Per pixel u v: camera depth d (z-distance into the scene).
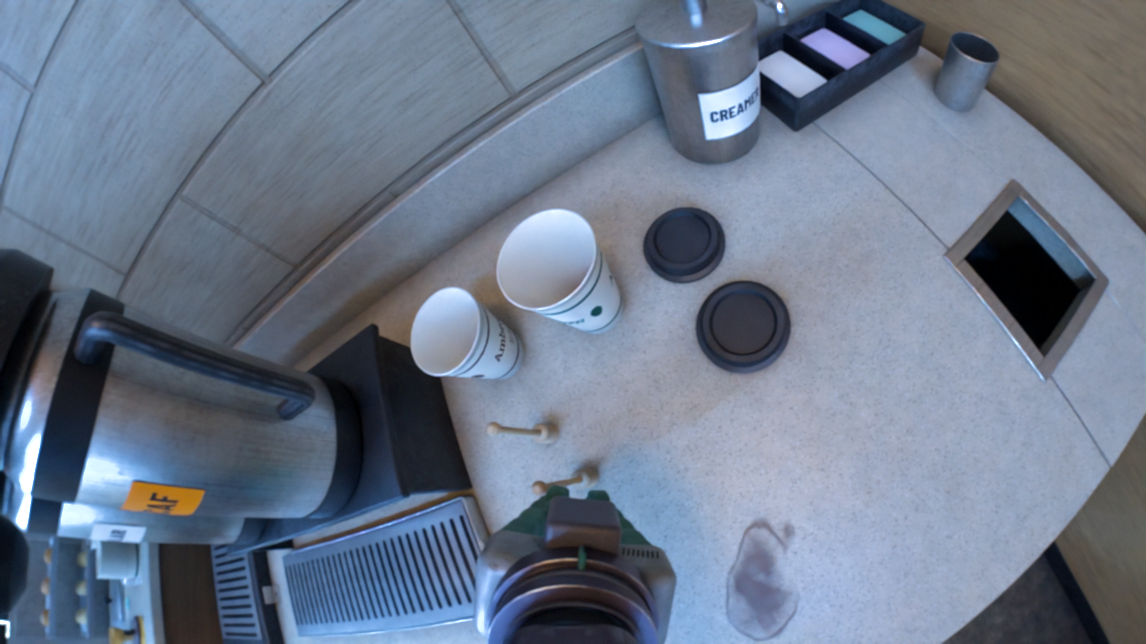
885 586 0.193
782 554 0.241
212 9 0.194
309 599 0.295
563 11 0.378
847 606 0.196
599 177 0.511
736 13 0.314
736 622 0.220
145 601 0.218
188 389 0.158
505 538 0.136
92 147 0.176
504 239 0.513
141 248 0.273
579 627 0.082
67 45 0.113
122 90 0.174
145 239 0.272
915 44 0.415
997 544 0.166
